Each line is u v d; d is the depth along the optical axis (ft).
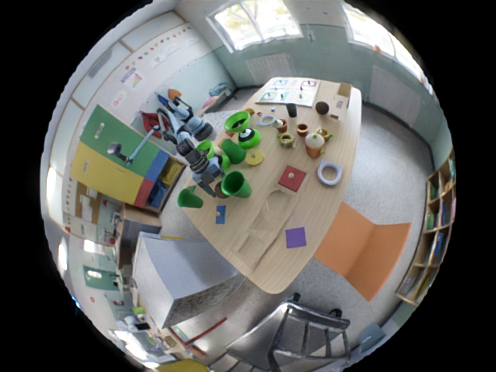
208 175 1.216
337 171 1.135
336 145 1.253
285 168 1.380
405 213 1.529
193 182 2.056
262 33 2.718
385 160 2.391
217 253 2.820
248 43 3.593
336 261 1.471
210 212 1.672
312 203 1.180
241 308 2.731
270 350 0.503
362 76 2.060
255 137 1.687
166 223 5.602
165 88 4.202
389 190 2.117
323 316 1.229
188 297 1.098
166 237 2.148
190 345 1.982
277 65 4.072
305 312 1.466
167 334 0.942
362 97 2.997
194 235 4.534
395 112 1.798
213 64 5.167
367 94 2.633
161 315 0.815
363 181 2.690
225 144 1.523
